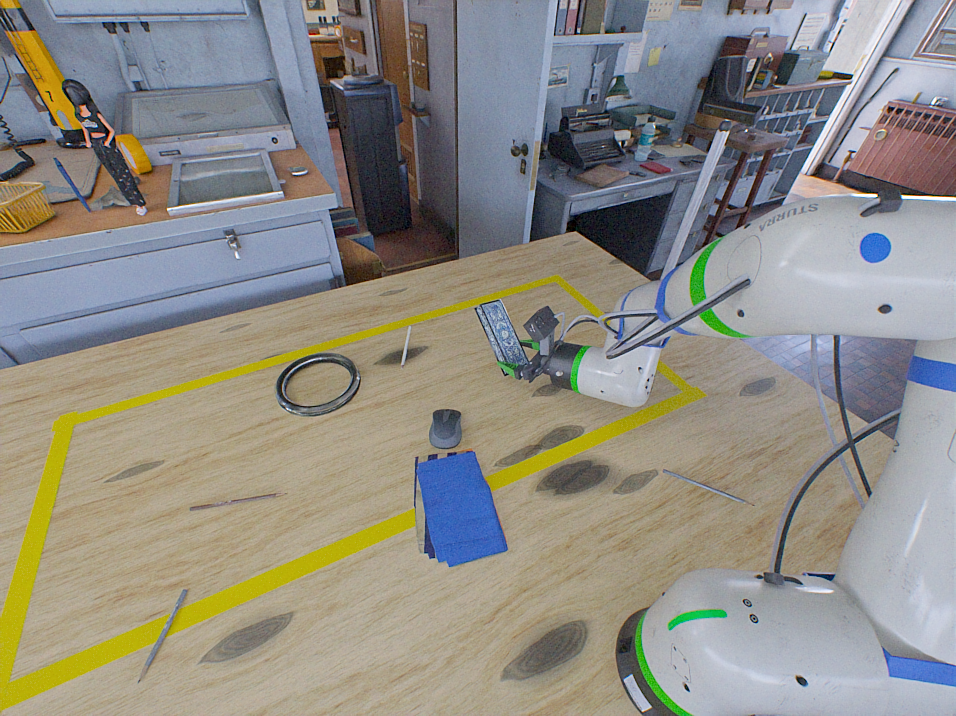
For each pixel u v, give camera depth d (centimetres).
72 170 132.6
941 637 38.8
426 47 254.4
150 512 75.6
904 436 41.6
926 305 32.6
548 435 89.5
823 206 33.3
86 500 77.2
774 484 81.4
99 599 65.0
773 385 101.4
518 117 179.8
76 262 108.1
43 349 115.8
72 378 100.3
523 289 131.4
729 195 248.8
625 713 55.7
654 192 220.1
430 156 302.3
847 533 74.3
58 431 88.6
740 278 37.5
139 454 84.7
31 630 61.9
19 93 153.0
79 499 77.3
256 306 136.5
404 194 309.7
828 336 235.2
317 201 122.4
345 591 66.3
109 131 99.6
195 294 125.3
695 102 299.2
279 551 70.8
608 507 77.4
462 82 212.2
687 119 308.3
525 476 82.0
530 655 60.3
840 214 32.3
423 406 95.1
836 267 31.9
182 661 59.3
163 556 69.9
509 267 141.3
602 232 284.5
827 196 34.5
